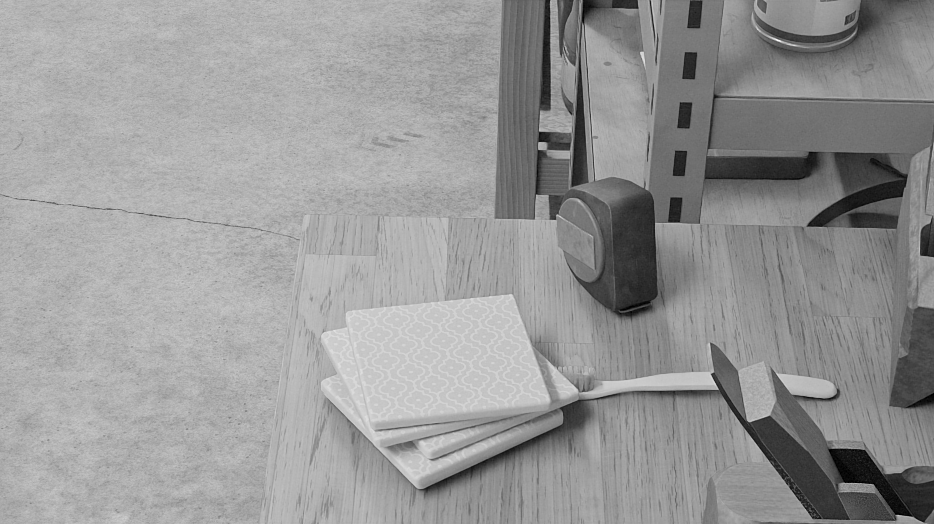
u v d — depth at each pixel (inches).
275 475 41.72
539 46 97.42
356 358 42.60
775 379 36.23
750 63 51.90
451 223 49.54
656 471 42.07
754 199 76.16
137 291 104.36
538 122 100.06
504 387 41.84
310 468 41.92
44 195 111.60
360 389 42.17
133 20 128.45
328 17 129.34
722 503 37.10
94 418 95.86
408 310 43.98
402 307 44.07
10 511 90.40
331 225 49.36
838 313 46.80
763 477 37.71
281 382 44.30
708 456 42.50
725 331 46.13
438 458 41.34
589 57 84.93
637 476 41.93
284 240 108.47
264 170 114.18
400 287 47.29
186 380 98.38
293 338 45.58
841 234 49.50
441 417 41.14
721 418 43.55
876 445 42.92
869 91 50.84
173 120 118.47
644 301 46.41
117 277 105.35
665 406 43.85
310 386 44.16
